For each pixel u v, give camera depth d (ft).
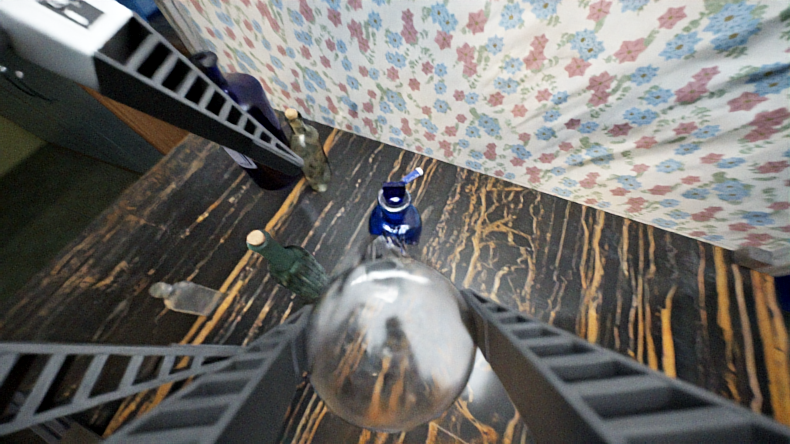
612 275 1.431
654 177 1.307
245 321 1.364
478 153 1.646
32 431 1.168
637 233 1.544
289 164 0.489
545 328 0.236
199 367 0.304
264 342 0.260
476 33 1.095
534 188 1.702
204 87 0.420
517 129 1.393
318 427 1.148
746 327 1.295
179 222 1.654
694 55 0.887
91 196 5.239
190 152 1.934
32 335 1.358
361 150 1.903
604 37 0.941
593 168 1.403
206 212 1.685
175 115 0.399
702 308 1.341
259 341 0.262
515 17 0.997
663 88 0.995
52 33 0.301
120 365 1.282
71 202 5.182
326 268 1.488
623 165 1.320
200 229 1.627
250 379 0.199
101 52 0.337
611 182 1.431
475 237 1.557
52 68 0.338
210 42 1.798
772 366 1.216
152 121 3.478
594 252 1.495
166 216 1.678
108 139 4.042
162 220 1.664
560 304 1.366
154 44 0.372
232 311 1.389
